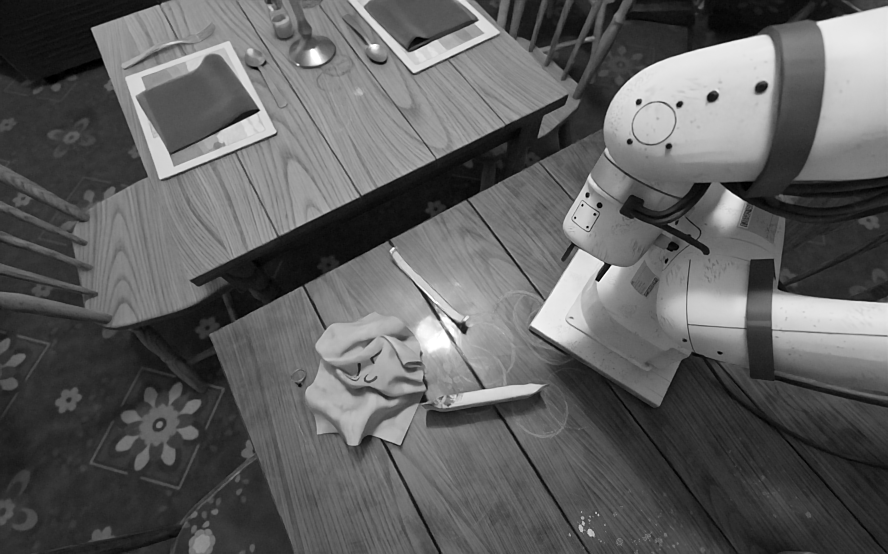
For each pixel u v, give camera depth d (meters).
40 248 0.849
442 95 0.780
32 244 0.836
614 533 0.487
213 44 0.845
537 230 0.658
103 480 1.184
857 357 0.240
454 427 0.537
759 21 1.901
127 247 0.977
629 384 0.540
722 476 0.511
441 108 0.767
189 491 1.170
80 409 1.266
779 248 0.312
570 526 0.493
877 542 0.483
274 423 0.541
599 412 0.543
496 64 0.813
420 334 0.589
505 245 0.647
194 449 1.216
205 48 0.840
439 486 0.509
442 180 1.607
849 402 0.545
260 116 0.756
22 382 1.301
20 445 1.225
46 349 1.344
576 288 0.596
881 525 0.488
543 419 0.540
